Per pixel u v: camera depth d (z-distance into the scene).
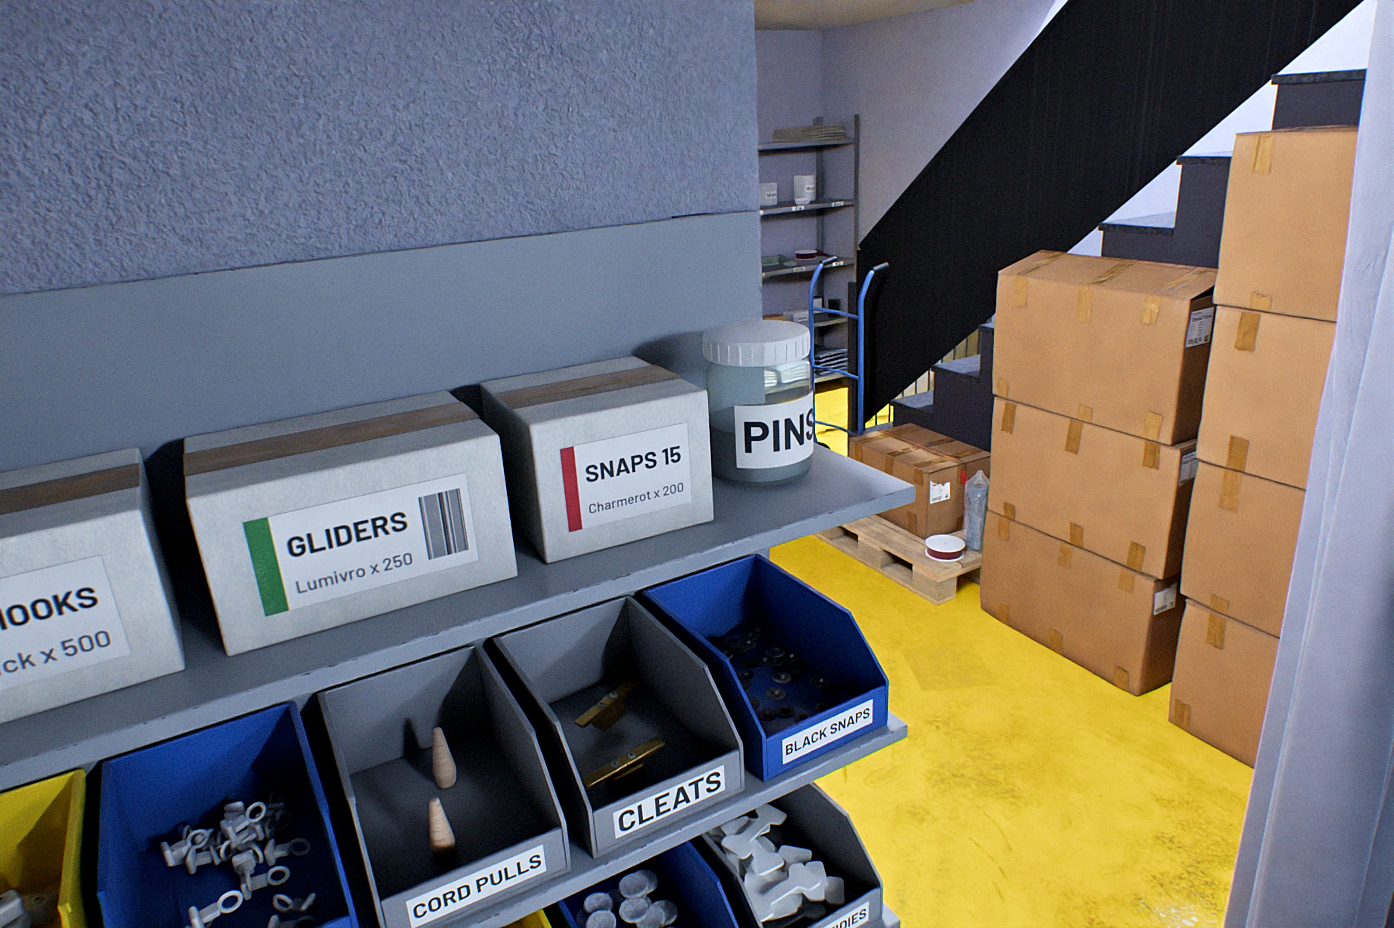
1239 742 2.522
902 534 3.737
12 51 0.462
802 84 5.838
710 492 0.554
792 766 0.620
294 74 0.528
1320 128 2.211
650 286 0.660
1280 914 1.470
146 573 0.411
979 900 2.146
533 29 0.589
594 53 0.614
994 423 3.117
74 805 0.514
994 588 3.294
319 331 0.555
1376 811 1.323
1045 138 3.360
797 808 0.803
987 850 2.291
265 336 0.540
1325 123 2.532
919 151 5.291
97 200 0.497
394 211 0.577
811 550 3.950
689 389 0.537
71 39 0.473
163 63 0.495
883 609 3.444
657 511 0.540
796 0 4.312
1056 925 2.067
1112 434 2.720
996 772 2.560
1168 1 2.854
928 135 5.203
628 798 0.555
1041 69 3.311
